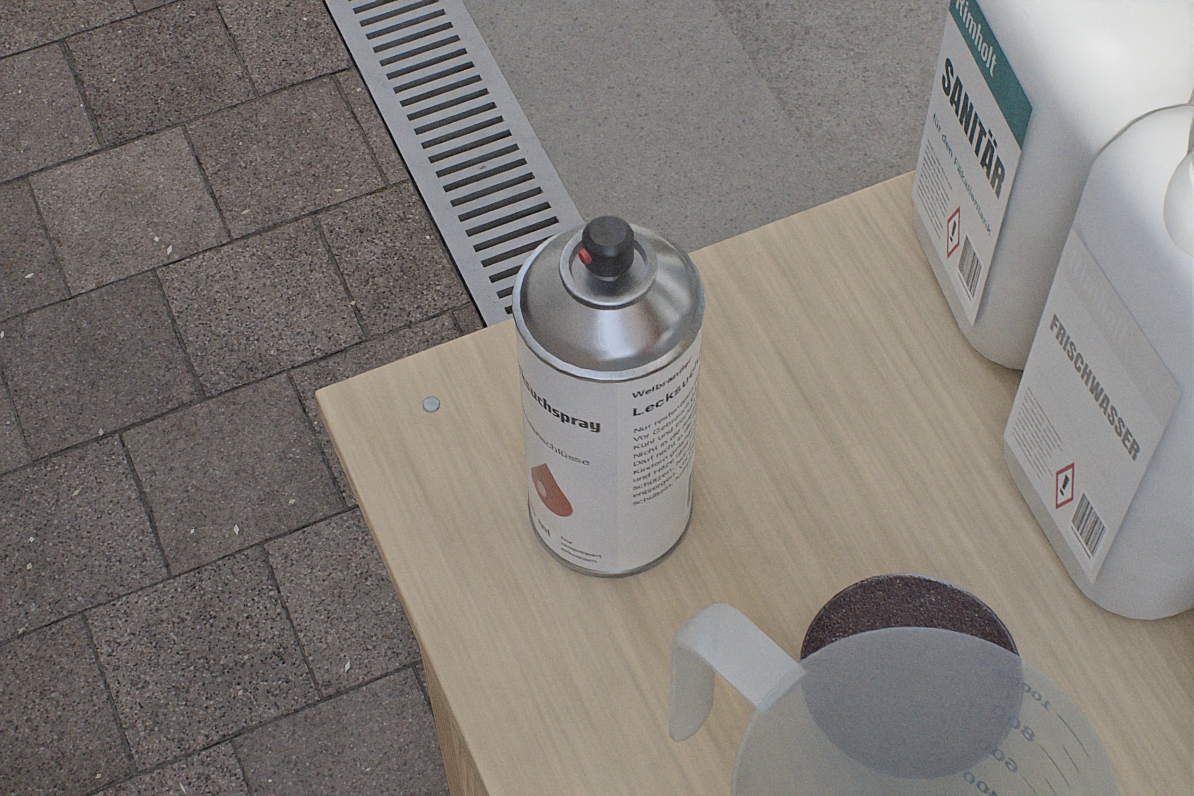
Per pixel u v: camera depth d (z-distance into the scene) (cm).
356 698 163.7
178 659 165.8
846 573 75.8
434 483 78.1
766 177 192.5
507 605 75.2
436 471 78.4
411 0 205.5
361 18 204.3
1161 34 64.2
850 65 200.0
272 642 166.5
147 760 161.0
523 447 78.9
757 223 189.5
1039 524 76.8
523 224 189.8
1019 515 77.0
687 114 196.8
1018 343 77.7
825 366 80.8
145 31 203.7
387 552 76.5
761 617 74.8
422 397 80.2
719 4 204.7
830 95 197.9
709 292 82.9
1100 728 72.2
